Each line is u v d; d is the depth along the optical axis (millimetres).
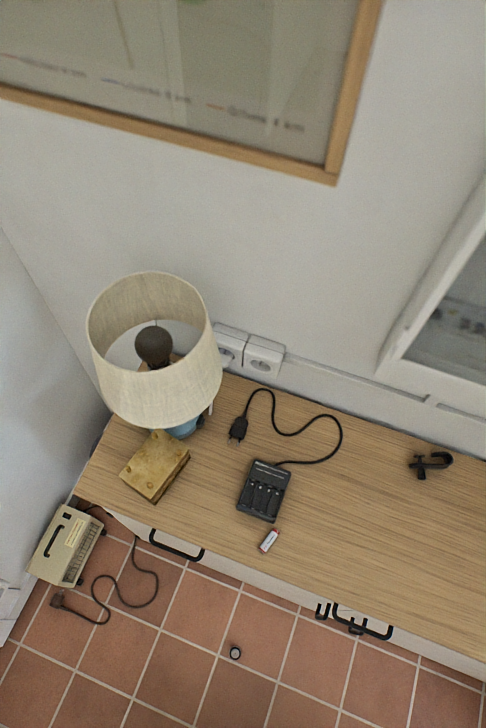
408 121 448
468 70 394
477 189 455
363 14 372
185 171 608
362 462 951
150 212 703
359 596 840
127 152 616
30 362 1143
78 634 1511
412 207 528
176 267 800
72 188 721
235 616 1536
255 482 920
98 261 875
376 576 855
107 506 910
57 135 636
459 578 854
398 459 954
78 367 1389
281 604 1552
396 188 515
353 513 906
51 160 683
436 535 888
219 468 945
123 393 690
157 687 1447
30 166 712
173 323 975
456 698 1437
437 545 879
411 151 472
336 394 976
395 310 687
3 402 1092
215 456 956
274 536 874
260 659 1482
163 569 1600
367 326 745
